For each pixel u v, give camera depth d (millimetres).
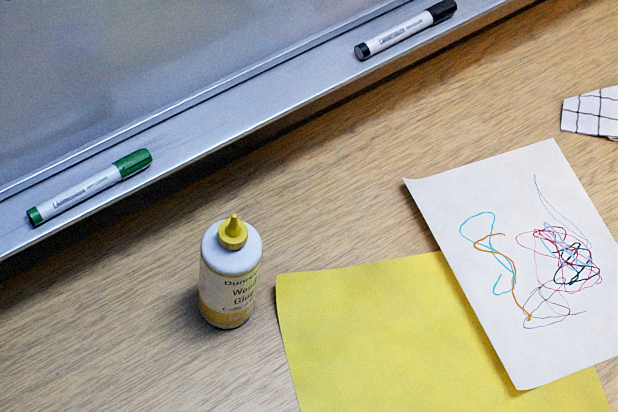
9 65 936
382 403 1168
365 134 1341
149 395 1146
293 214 1274
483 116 1374
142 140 1132
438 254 1267
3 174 1053
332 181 1302
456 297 1242
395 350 1201
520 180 1331
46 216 1063
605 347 1230
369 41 1207
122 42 1008
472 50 1426
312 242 1258
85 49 982
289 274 1214
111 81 1044
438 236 1263
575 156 1359
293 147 1321
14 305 1180
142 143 1130
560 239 1295
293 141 1325
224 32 1096
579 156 1359
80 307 1188
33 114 1010
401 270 1252
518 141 1361
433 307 1233
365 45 1204
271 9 1114
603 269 1281
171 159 1124
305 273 1226
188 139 1138
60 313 1181
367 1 1217
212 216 1262
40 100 1000
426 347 1207
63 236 1242
